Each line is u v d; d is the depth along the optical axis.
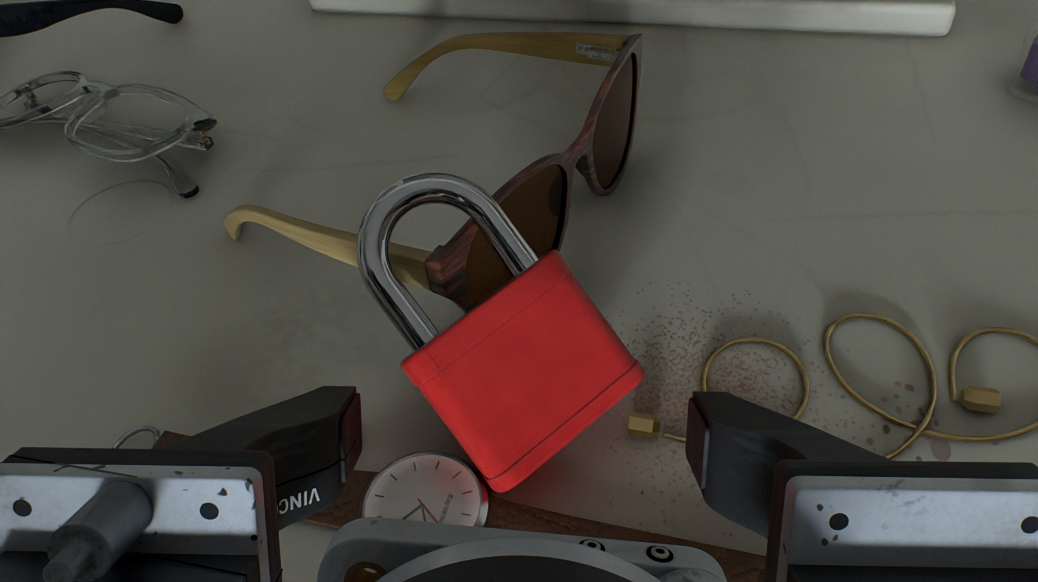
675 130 0.339
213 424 0.249
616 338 0.221
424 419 0.242
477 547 0.093
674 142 0.332
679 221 0.297
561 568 0.089
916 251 0.274
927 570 0.119
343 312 0.279
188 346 0.274
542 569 0.088
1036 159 0.303
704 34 0.395
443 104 0.371
